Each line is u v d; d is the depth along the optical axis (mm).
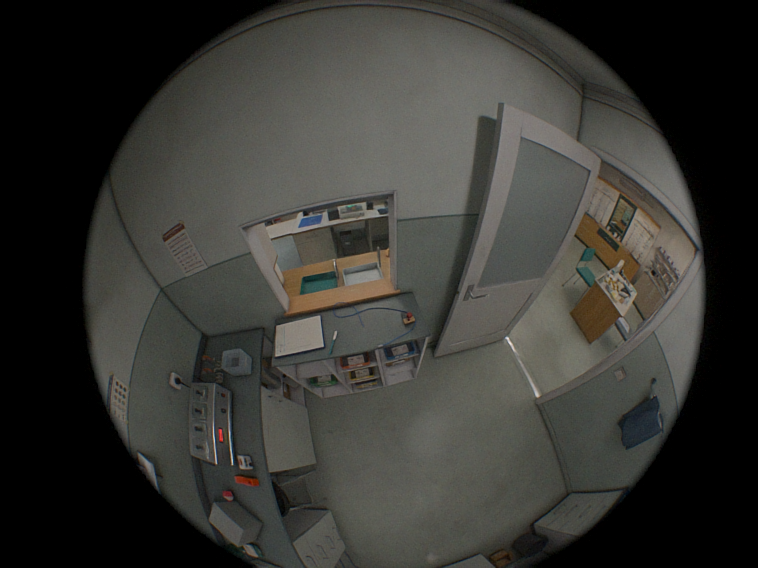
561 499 532
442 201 839
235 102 272
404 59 330
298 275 1459
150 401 277
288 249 3250
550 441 1117
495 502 809
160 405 343
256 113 348
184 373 664
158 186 288
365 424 1470
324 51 247
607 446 444
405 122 539
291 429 1033
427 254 1065
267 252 1014
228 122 318
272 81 277
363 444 1338
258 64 191
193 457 363
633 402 379
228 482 384
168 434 288
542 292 2493
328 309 1179
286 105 374
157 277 544
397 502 940
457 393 1651
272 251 1095
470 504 853
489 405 1532
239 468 482
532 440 1188
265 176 541
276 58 203
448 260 1143
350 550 484
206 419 517
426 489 1025
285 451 817
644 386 326
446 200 840
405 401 1624
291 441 950
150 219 344
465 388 1678
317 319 1081
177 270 603
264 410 832
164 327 586
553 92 373
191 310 813
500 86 415
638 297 1972
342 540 549
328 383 1336
